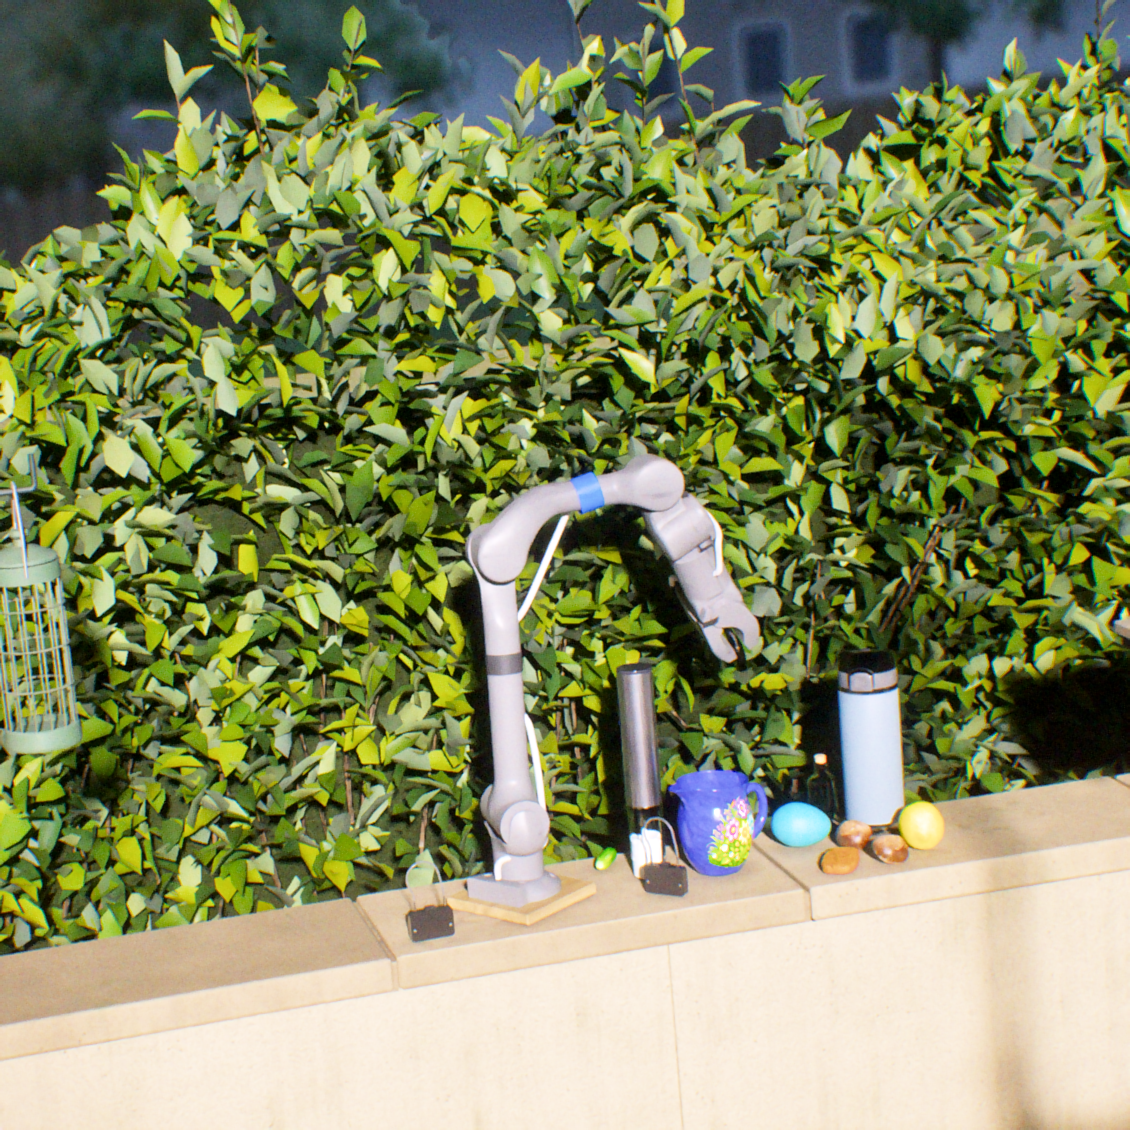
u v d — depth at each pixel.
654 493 3.563
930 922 3.692
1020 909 3.718
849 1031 3.693
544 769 3.920
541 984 3.582
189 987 3.466
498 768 3.606
